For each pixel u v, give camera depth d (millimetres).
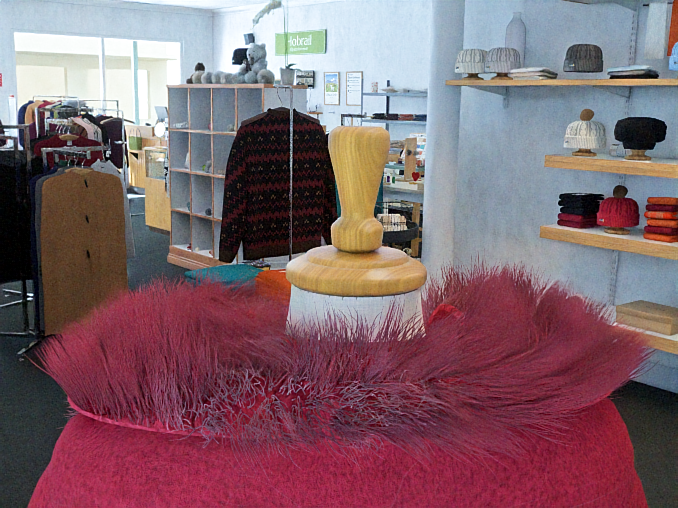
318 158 3762
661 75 4324
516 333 495
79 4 13200
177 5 14084
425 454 484
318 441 477
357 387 453
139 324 522
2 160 4942
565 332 509
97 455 492
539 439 512
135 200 12136
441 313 592
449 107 5117
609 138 4595
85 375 493
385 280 505
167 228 9052
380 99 11707
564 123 4807
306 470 472
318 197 3796
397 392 453
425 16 10879
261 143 3558
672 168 3917
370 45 11741
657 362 4522
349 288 502
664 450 3702
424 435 446
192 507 467
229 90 6922
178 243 7684
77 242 4720
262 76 6310
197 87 6966
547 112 4888
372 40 11699
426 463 483
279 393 461
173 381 445
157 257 7896
